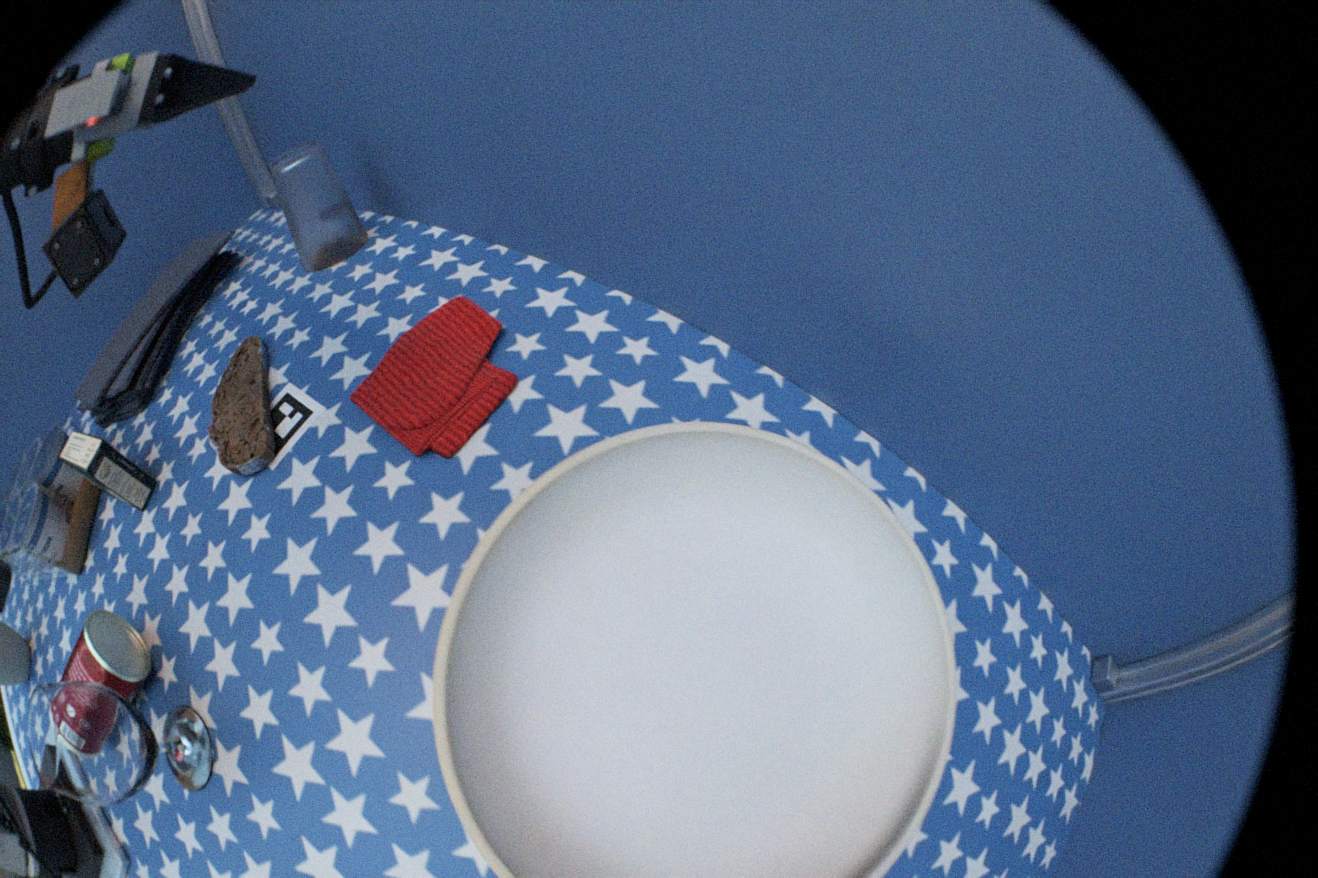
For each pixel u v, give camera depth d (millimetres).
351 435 308
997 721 226
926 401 243
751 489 255
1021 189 88
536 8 136
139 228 310
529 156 268
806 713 226
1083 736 208
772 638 241
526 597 237
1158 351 67
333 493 291
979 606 258
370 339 343
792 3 79
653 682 234
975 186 109
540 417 309
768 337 301
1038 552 240
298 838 210
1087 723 211
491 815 183
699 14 110
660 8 115
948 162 110
